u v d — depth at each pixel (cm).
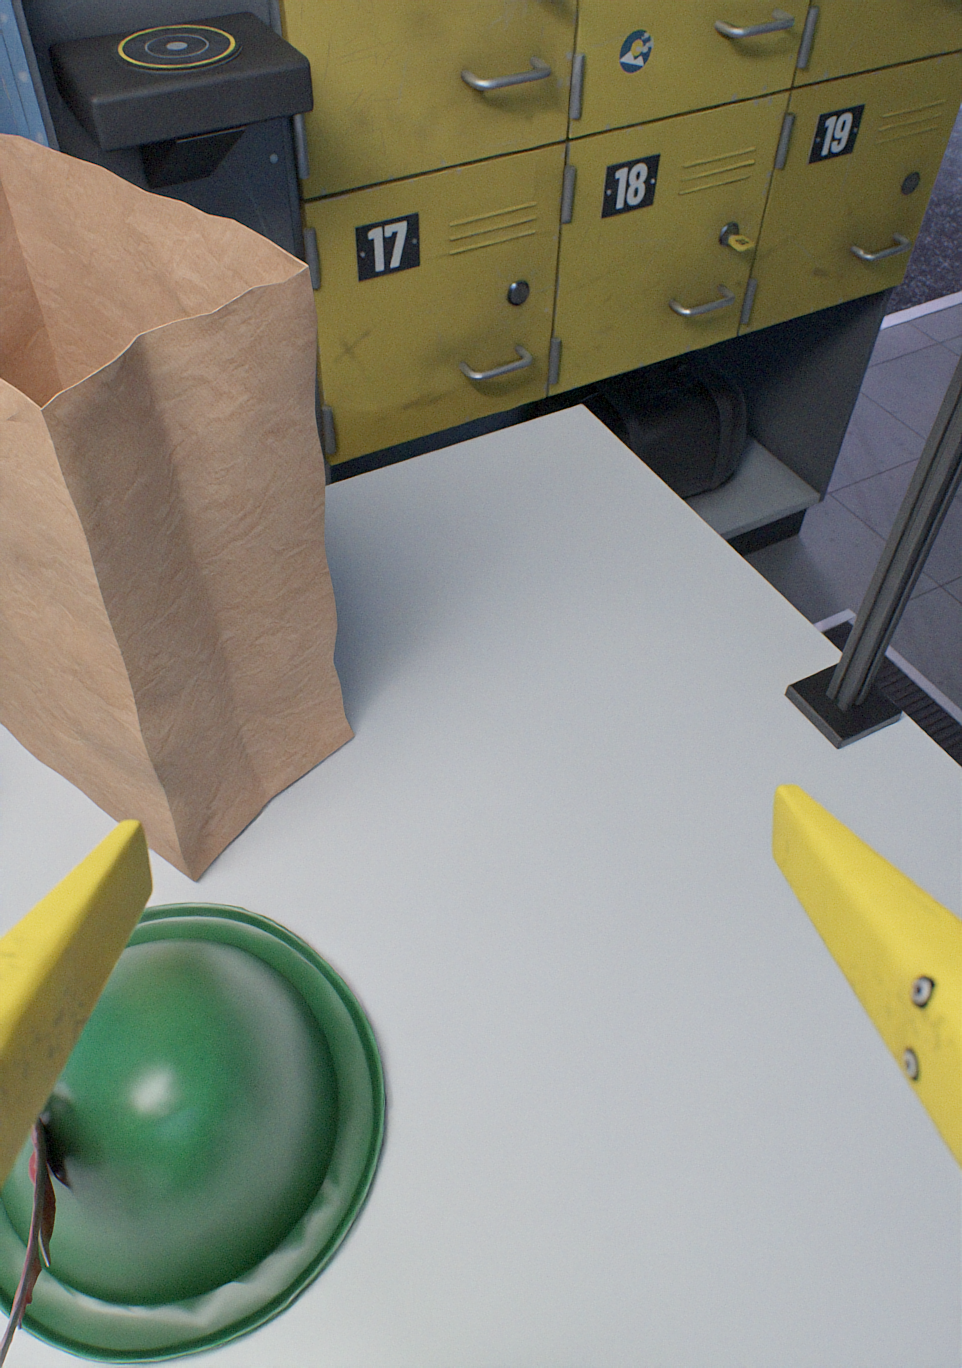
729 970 65.8
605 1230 56.1
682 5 113.6
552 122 115.3
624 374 183.9
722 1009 64.2
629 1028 63.4
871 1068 61.9
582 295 133.3
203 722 62.7
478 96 109.2
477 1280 54.5
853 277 155.9
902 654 184.4
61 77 86.8
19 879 69.6
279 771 73.3
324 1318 53.4
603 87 115.5
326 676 71.5
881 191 146.9
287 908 68.4
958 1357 52.5
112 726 60.5
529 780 75.2
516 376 136.9
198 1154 47.7
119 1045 49.0
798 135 133.2
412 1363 52.1
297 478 58.8
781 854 16.3
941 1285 54.6
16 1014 11.8
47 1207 46.6
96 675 56.9
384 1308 53.7
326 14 96.9
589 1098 60.6
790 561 199.8
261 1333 52.9
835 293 156.3
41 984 12.5
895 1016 12.1
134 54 85.2
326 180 107.3
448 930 67.5
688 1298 54.1
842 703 77.8
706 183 131.1
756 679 81.6
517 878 70.0
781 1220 56.5
